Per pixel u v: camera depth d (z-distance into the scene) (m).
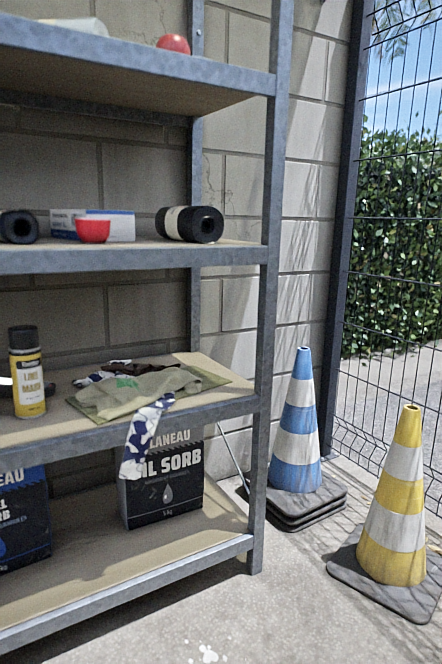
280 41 0.917
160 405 1.034
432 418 2.303
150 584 1.080
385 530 1.203
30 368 0.941
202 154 1.363
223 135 1.383
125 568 1.099
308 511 1.445
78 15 1.110
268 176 0.994
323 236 1.684
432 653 1.046
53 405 1.034
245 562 1.308
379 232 2.954
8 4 1.034
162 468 1.226
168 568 1.105
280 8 0.900
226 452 1.690
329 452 1.906
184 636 1.073
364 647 1.057
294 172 1.549
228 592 1.202
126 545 1.176
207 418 1.050
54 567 1.097
